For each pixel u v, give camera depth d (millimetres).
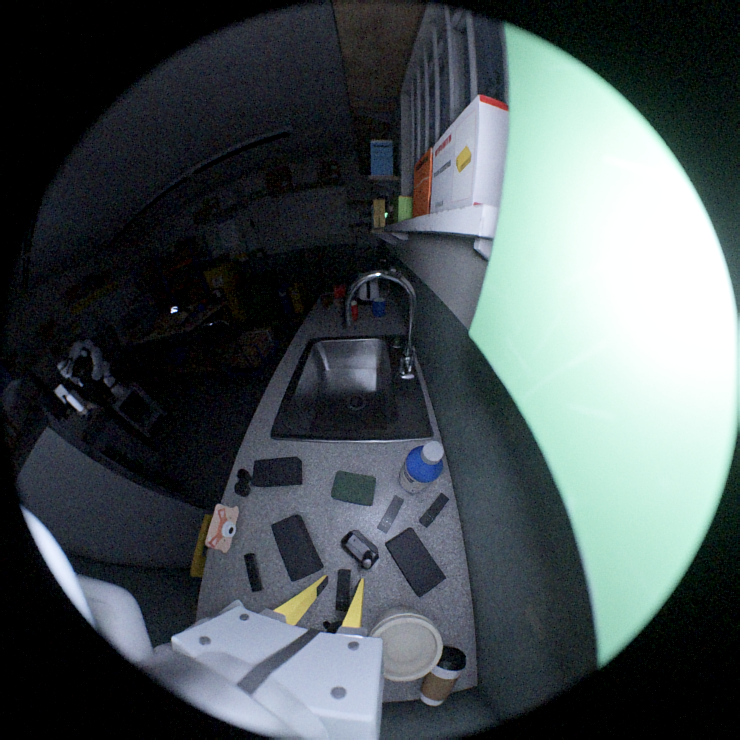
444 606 170
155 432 1293
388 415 683
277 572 221
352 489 341
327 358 885
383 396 787
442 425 455
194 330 1359
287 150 1326
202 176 1161
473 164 85
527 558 112
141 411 1214
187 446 1243
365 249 2799
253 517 301
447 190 141
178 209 1713
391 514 316
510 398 204
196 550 353
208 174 1188
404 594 198
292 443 453
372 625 154
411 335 526
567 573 57
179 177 874
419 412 518
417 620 128
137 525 244
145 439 1200
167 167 609
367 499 324
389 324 926
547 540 98
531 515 132
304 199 2143
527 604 75
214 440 1330
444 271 393
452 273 353
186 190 1277
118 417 1343
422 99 311
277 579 210
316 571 213
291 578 198
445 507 322
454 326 374
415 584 194
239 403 1674
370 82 263
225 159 1043
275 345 2183
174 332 1306
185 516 484
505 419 212
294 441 458
